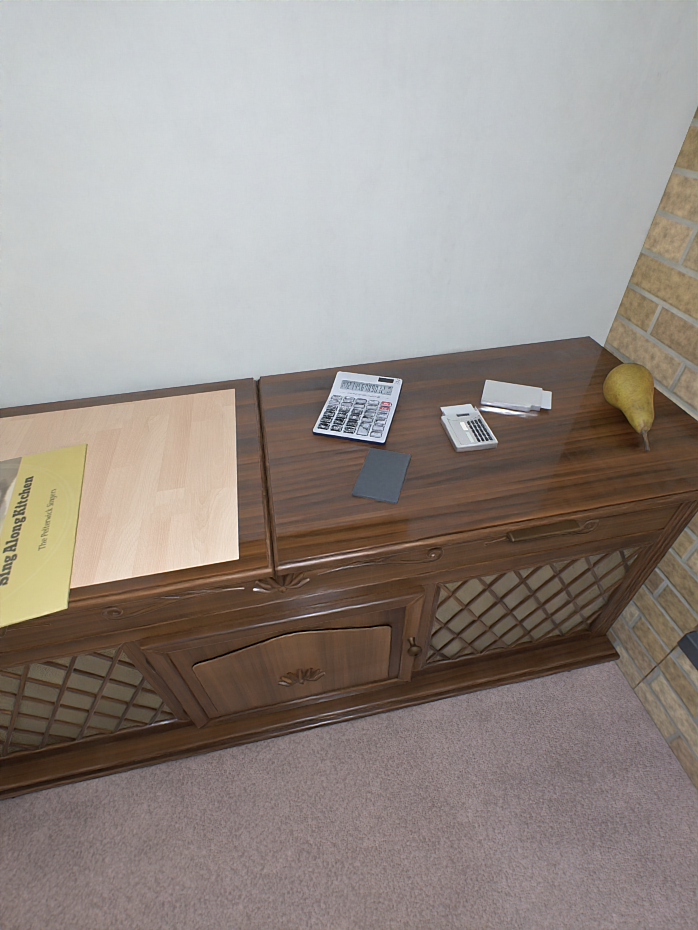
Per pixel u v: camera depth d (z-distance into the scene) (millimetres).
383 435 727
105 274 745
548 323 978
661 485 643
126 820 954
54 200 666
